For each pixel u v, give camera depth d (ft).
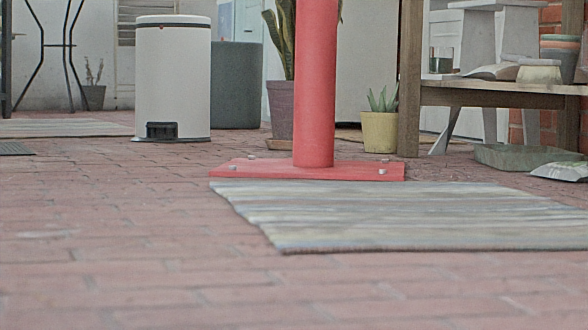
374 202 7.205
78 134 14.032
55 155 10.771
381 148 11.966
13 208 6.607
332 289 4.371
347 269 4.830
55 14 22.962
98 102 23.078
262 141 13.549
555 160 10.237
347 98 16.699
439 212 6.793
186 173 9.080
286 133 12.073
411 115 11.383
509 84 9.500
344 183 8.264
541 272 4.915
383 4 16.583
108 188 7.821
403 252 5.347
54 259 4.854
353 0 16.419
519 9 12.059
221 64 15.802
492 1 11.939
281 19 11.950
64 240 5.409
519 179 9.459
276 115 12.073
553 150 11.152
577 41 9.445
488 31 13.170
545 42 9.432
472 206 7.171
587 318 3.995
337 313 3.935
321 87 9.272
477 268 4.956
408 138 11.422
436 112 15.813
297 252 5.170
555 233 6.018
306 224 5.974
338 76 16.584
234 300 4.098
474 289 4.467
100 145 12.293
